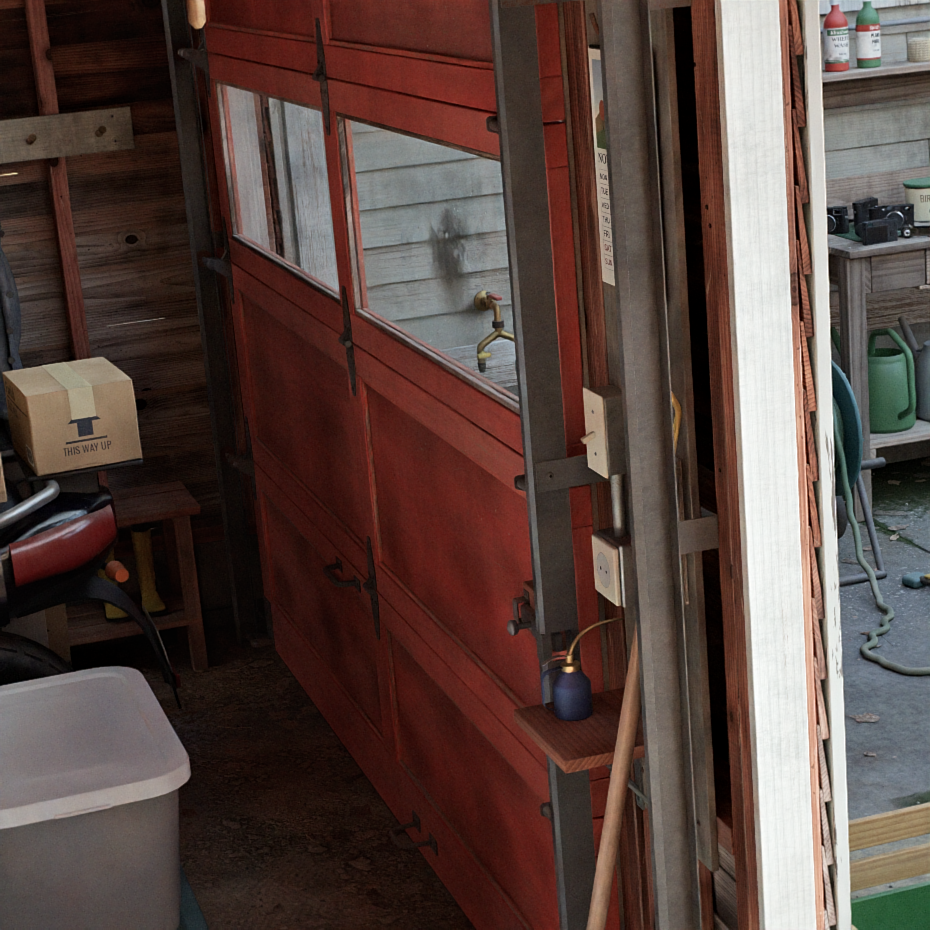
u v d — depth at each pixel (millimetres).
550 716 2914
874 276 6113
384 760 4499
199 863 4373
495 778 3709
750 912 2730
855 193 6556
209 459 5819
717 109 2432
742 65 2392
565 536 2976
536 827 3510
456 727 3916
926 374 6376
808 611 2609
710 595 2930
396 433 4000
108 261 5606
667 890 2723
